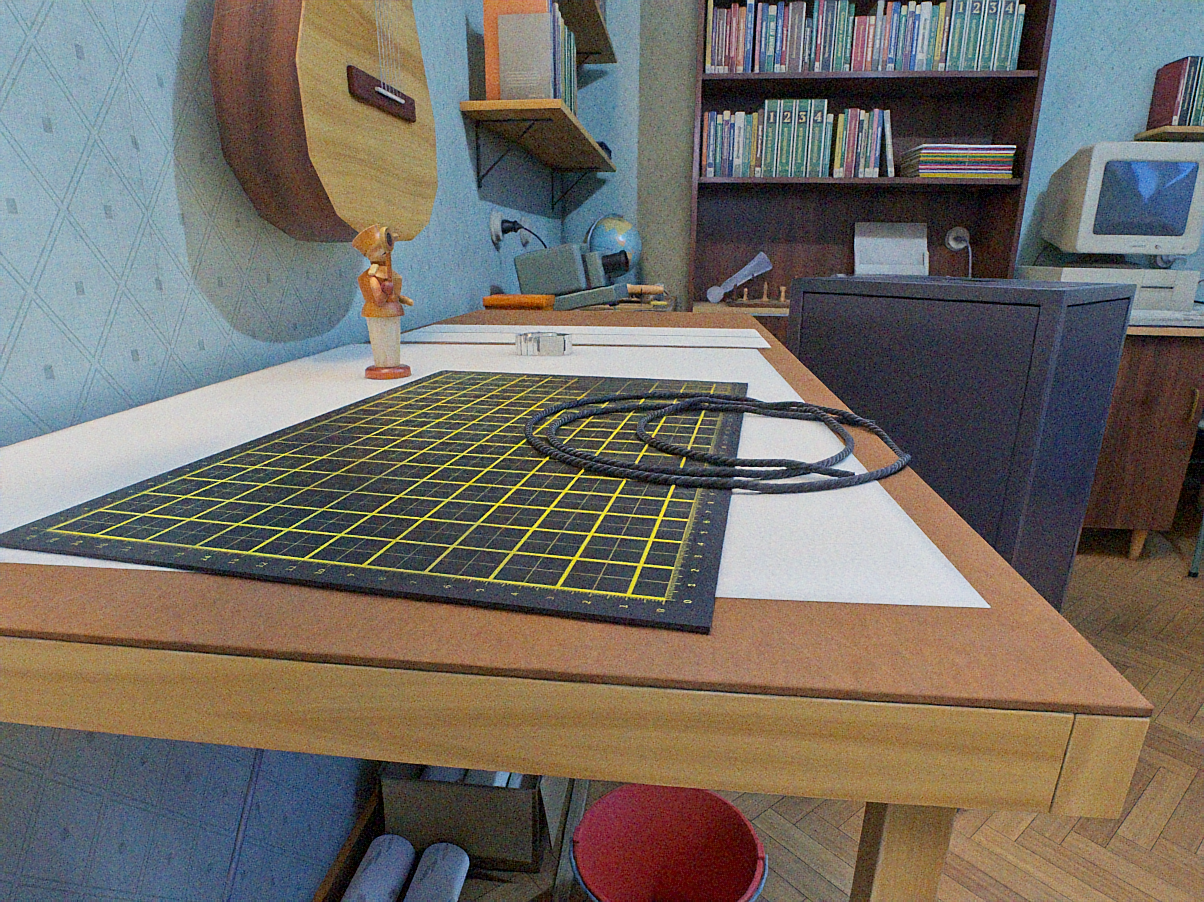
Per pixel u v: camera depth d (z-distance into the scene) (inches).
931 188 91.93
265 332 30.98
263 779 32.09
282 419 19.97
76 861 21.72
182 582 10.10
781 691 7.79
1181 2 86.15
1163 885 40.55
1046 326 36.60
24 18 18.70
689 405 20.45
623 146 99.62
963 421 40.93
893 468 15.07
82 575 10.29
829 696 7.74
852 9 83.02
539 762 8.49
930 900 10.76
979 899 39.94
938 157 85.75
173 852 26.19
